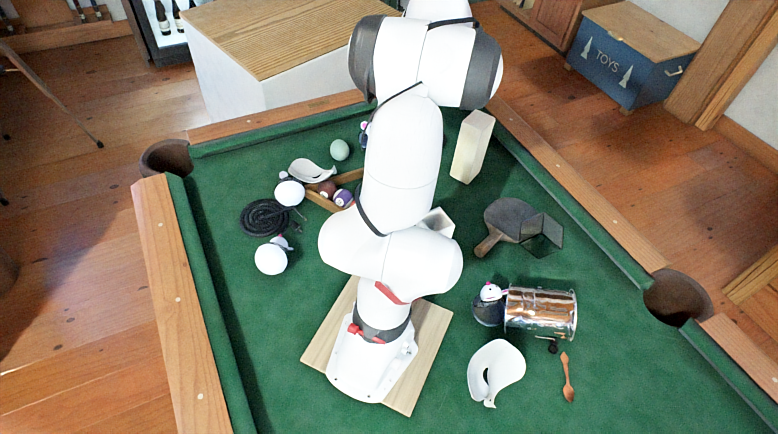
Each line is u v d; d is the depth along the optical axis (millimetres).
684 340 1105
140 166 1341
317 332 1066
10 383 1714
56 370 1751
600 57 2958
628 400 1007
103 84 2902
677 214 2402
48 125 2634
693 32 2820
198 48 2008
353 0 2103
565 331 1002
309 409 967
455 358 1052
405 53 604
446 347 1068
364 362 946
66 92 2834
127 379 1741
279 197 1269
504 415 976
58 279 2001
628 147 2730
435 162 635
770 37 2396
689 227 2348
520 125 1529
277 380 1003
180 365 967
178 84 2935
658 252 1220
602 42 2910
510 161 1483
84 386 1718
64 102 2772
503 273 1206
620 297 1174
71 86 2875
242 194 1343
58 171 2409
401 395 983
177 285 1089
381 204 671
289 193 1258
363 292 883
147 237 1181
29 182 2351
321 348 1042
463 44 600
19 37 2898
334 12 2023
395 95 599
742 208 2450
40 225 2182
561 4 3104
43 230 2164
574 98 3023
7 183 2341
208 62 2002
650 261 1193
